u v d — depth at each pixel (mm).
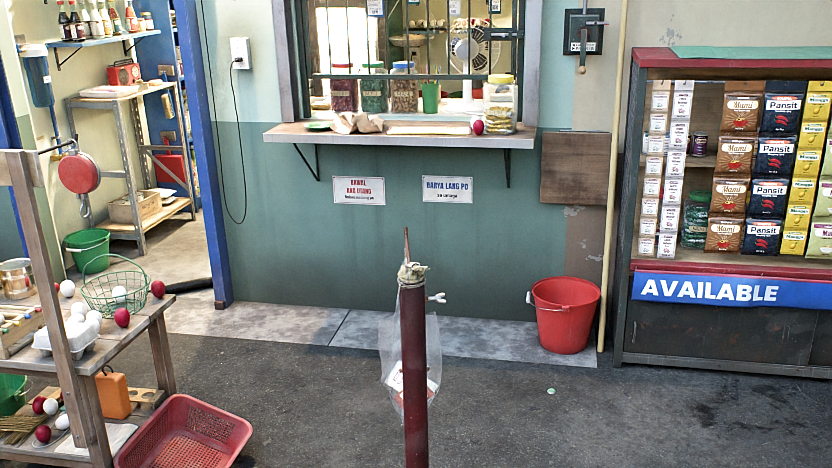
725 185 2533
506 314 3237
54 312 1818
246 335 3173
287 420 2572
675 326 2739
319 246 3305
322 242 3294
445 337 3112
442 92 4967
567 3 2716
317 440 2460
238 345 3093
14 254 3677
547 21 2754
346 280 3340
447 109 3158
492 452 2377
